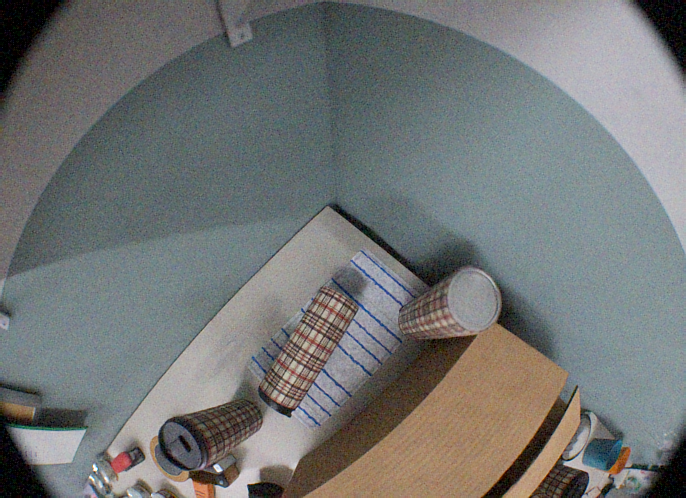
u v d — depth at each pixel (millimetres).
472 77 153
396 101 236
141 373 310
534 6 62
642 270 108
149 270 238
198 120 183
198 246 295
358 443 228
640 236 100
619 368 175
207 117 189
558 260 211
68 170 91
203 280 345
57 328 122
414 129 251
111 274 186
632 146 73
